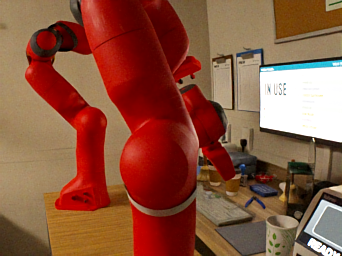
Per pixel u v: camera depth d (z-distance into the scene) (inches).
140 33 16.83
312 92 36.16
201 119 27.25
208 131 27.19
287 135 42.44
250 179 50.83
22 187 72.46
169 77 17.63
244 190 45.61
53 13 66.15
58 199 48.67
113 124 72.11
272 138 51.18
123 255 30.93
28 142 70.75
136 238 19.55
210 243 31.48
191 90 29.40
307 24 38.23
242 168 46.95
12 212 73.28
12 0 64.60
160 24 22.99
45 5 65.63
